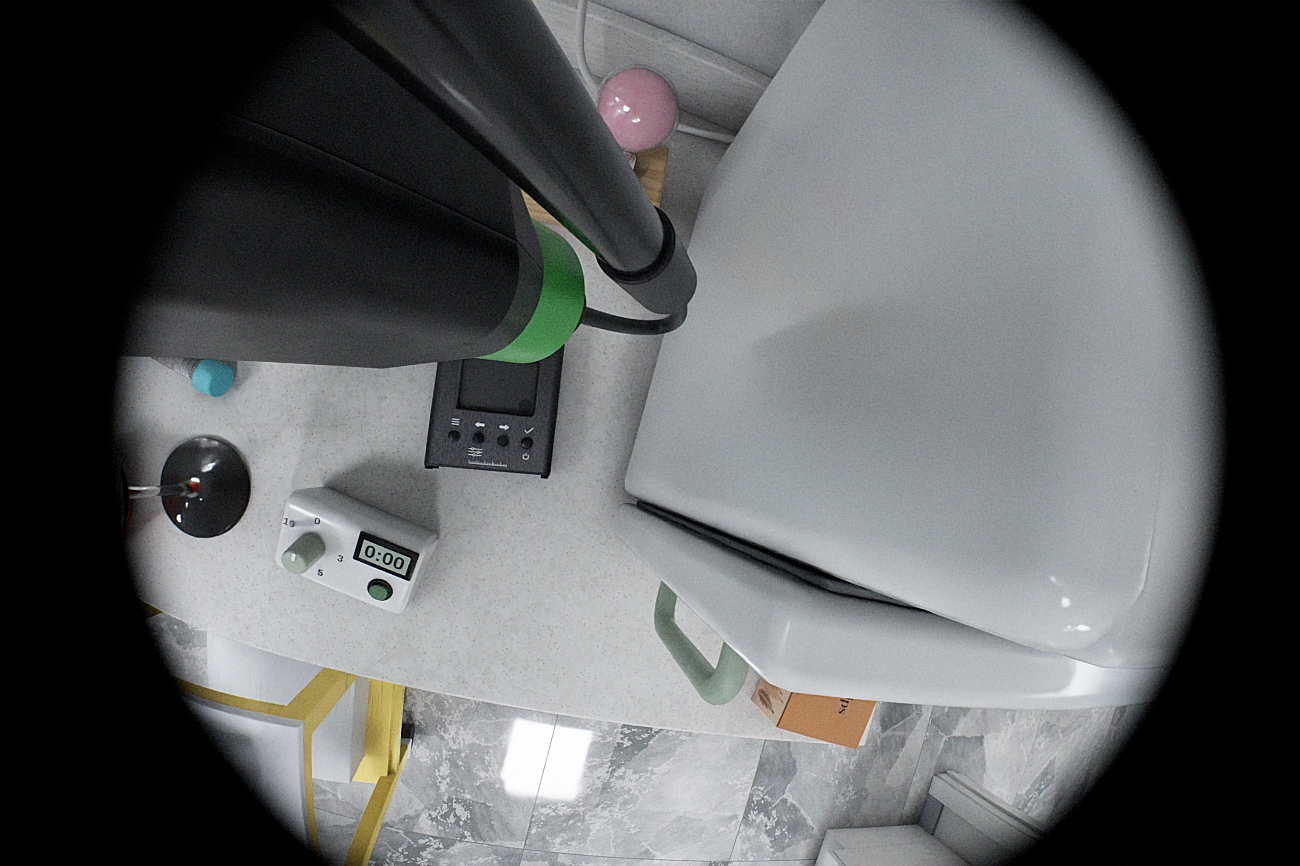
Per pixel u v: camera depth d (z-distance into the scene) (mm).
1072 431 58
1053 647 59
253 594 295
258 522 300
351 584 287
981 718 1538
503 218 65
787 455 128
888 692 113
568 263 90
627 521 297
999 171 80
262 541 300
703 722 371
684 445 225
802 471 119
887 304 104
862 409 102
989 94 86
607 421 368
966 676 118
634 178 60
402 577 287
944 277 88
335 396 319
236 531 295
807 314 141
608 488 364
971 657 119
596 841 1184
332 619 308
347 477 318
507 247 65
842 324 120
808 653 107
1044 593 56
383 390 328
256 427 304
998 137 81
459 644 329
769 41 329
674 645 232
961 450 74
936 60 107
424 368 336
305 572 282
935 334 87
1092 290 60
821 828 1355
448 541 333
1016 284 71
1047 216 68
